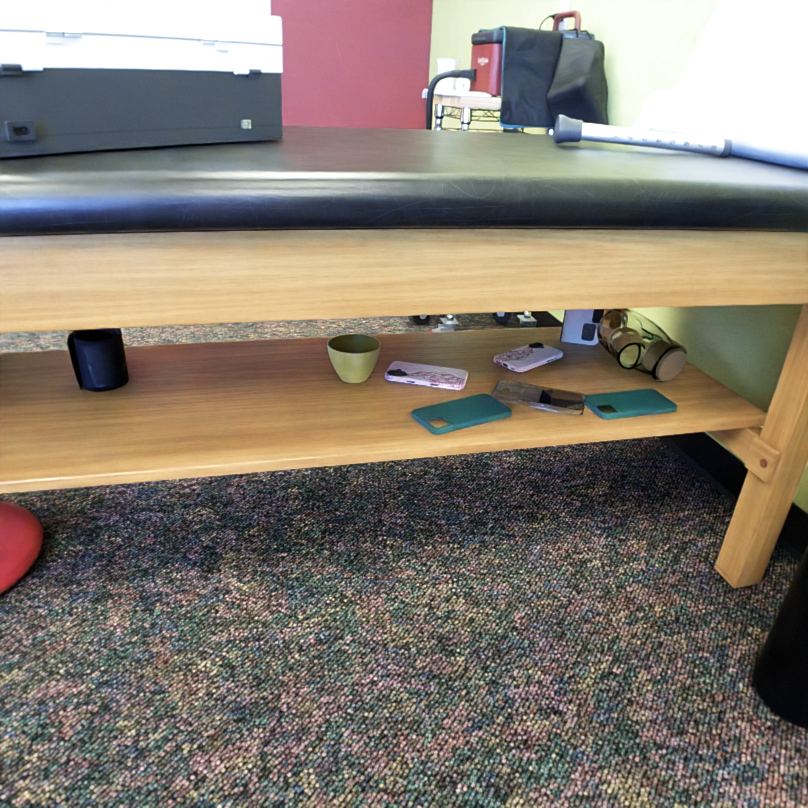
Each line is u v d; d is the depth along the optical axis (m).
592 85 1.761
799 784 0.862
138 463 0.935
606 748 0.912
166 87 0.794
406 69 3.540
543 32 1.830
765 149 1.057
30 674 0.977
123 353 1.148
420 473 1.549
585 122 1.820
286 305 0.767
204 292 0.737
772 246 0.889
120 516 1.346
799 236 0.892
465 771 0.875
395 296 0.794
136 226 0.650
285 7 3.265
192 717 0.930
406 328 2.437
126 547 1.260
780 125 1.029
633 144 1.117
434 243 0.775
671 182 0.781
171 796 0.821
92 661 1.008
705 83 1.209
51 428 1.013
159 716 0.928
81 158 0.708
